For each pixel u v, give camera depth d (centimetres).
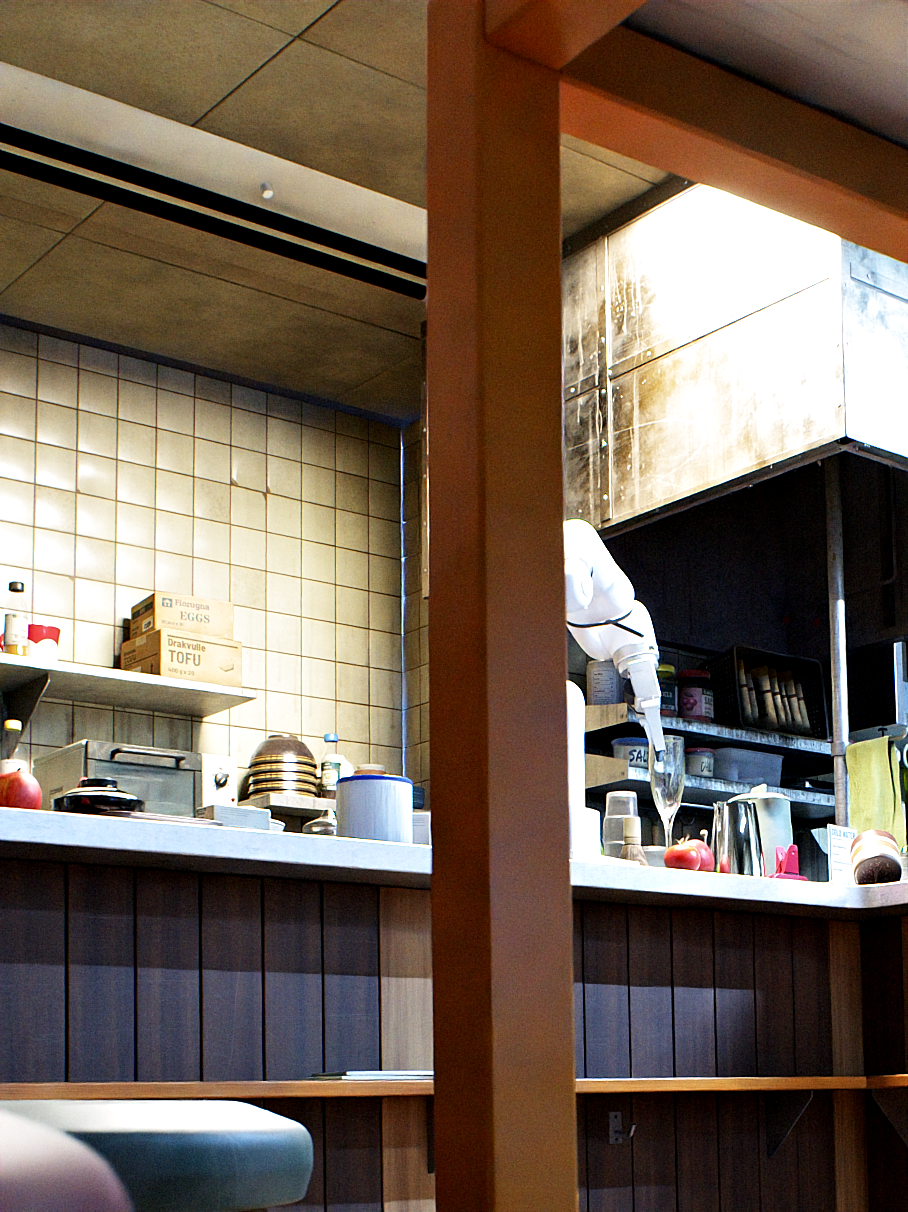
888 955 328.2
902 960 325.6
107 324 413.8
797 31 55.5
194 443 442.8
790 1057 319.2
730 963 310.9
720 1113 307.0
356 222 363.5
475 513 50.1
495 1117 48.9
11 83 310.0
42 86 312.5
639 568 460.4
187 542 439.8
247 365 440.4
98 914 234.5
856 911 316.9
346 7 295.6
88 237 371.6
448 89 52.0
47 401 417.2
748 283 340.2
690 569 472.2
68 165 333.5
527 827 50.2
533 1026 49.9
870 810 363.1
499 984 49.3
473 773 49.8
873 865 321.2
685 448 351.7
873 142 61.3
